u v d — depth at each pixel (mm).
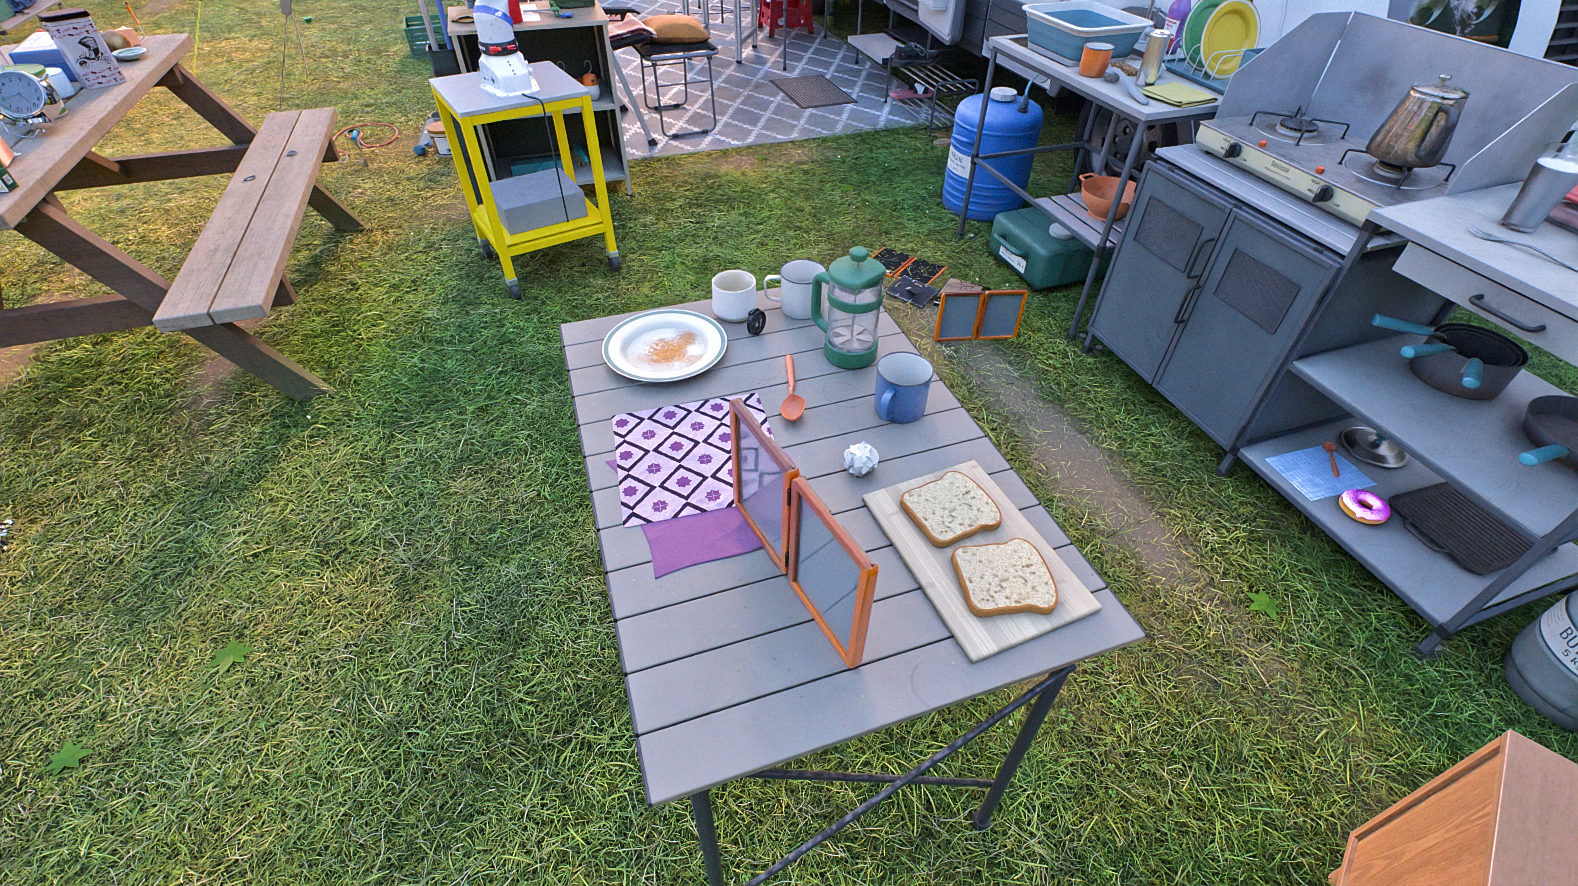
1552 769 935
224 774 1401
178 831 1325
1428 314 1845
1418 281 1440
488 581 1743
